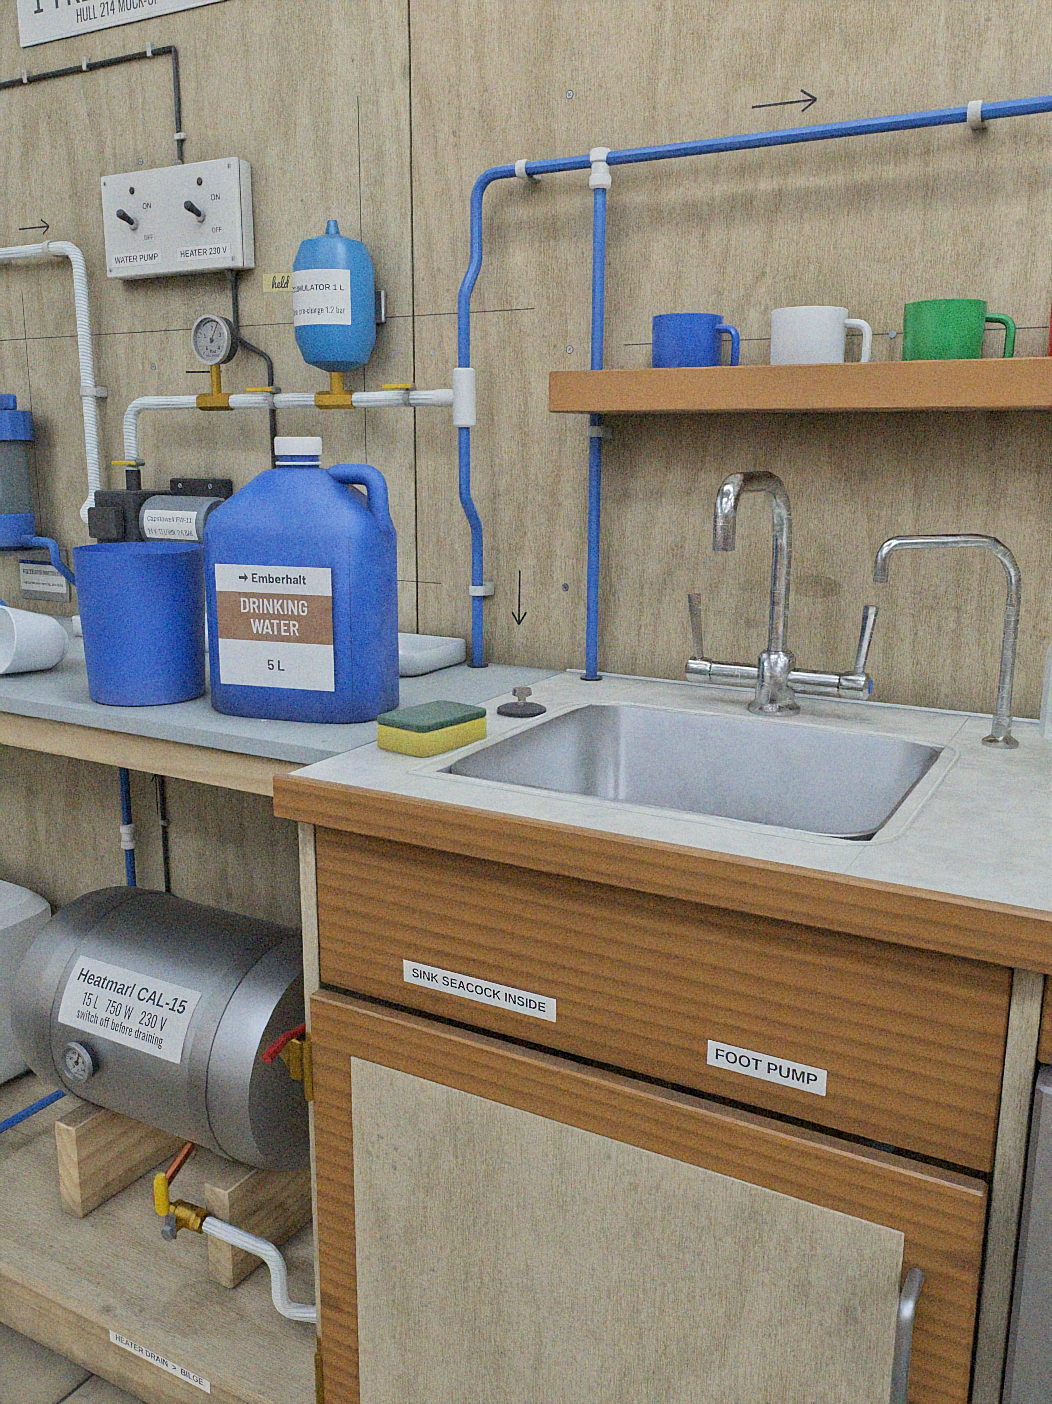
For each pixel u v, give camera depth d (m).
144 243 1.668
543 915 0.937
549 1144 0.948
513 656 1.531
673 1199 0.899
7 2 1.761
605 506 1.427
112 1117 1.663
